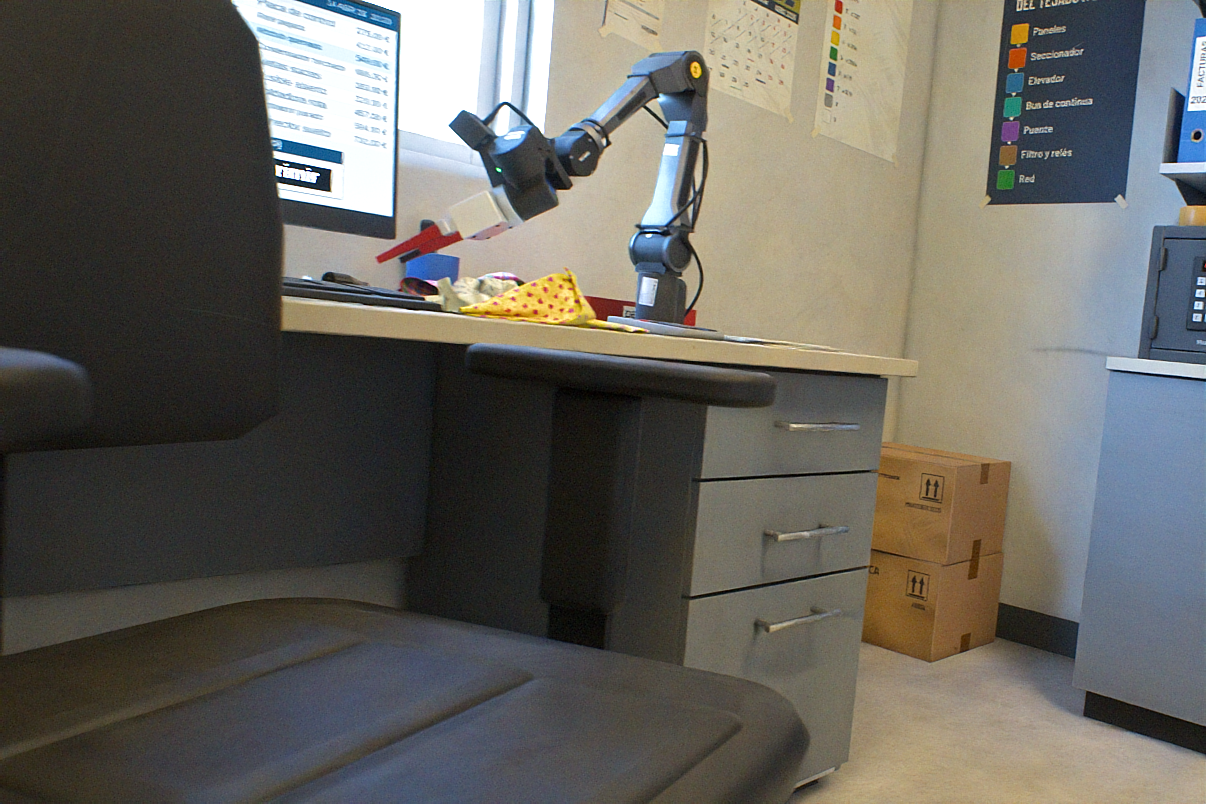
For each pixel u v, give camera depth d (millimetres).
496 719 615
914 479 2620
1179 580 2138
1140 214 2660
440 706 630
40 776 493
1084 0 2751
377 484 1747
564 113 2054
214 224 784
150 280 735
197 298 771
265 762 528
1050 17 2810
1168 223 2616
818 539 1651
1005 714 2273
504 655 749
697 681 737
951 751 2026
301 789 507
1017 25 2869
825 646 1702
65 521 1403
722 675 771
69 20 687
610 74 2129
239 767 520
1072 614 2770
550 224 2060
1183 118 2296
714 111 2370
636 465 862
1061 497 2790
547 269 2068
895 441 3112
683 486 1442
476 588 1735
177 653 668
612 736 608
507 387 1685
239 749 540
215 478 1546
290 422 1622
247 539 1593
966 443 2965
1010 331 2882
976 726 2179
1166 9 2620
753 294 2549
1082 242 2755
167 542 1505
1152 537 2172
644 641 1489
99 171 702
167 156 750
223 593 1661
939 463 2583
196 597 1630
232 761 525
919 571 2615
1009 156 2883
